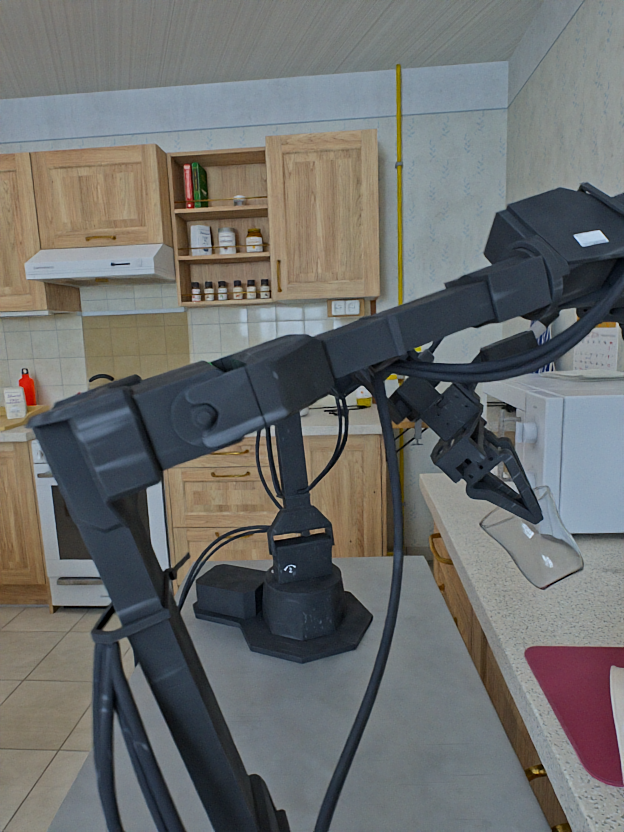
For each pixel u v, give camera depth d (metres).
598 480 0.951
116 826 0.236
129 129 2.701
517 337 0.451
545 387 1.071
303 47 2.333
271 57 2.408
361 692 0.680
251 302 2.591
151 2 1.980
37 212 2.467
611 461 0.943
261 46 2.312
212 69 2.497
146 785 0.240
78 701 1.910
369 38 2.280
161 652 0.256
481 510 1.147
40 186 2.446
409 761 0.569
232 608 0.856
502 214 0.307
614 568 0.856
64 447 0.227
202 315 2.820
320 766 0.567
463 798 0.522
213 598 0.869
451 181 2.626
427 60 2.487
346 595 0.912
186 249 2.580
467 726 0.616
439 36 2.285
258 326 2.807
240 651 0.778
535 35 2.160
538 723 0.537
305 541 0.821
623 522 0.960
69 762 1.635
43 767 1.620
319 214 2.374
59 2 1.960
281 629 0.796
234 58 2.404
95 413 0.205
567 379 1.191
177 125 2.680
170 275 2.533
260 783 0.326
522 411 1.069
